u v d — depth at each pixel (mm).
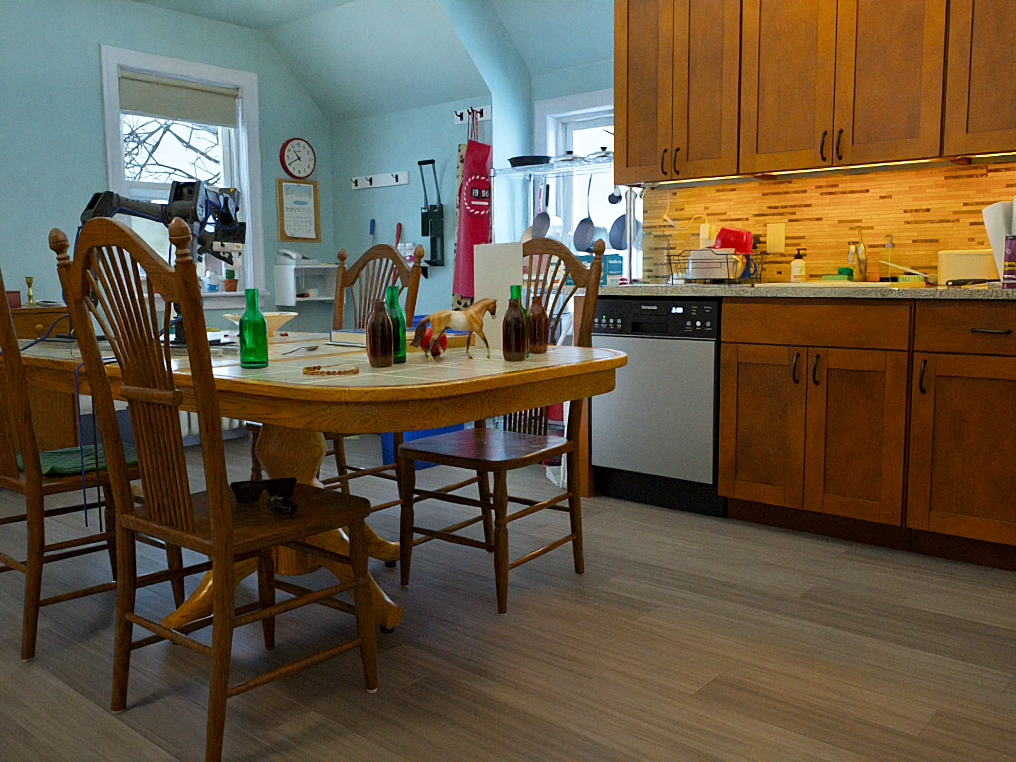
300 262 5406
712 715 1957
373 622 2060
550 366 2054
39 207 4446
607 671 2177
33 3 4360
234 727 1925
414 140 5268
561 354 2355
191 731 1910
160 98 4933
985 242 3294
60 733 1907
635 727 1909
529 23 4780
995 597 2642
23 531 3426
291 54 5380
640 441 3642
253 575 2899
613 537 3276
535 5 4665
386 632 2419
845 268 3611
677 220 4122
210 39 5084
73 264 1827
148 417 1831
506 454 2559
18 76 4331
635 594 2695
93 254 1776
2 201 4315
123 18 4699
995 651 2270
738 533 3311
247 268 5387
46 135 4448
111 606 2638
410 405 1751
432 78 4966
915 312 2919
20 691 2102
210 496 1716
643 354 3592
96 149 4639
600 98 4773
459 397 1827
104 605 2647
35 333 4053
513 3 4722
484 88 4836
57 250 1868
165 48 4885
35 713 1995
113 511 2778
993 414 2783
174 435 1785
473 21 4693
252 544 1781
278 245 5526
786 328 3189
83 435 4422
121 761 1794
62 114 4499
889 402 2979
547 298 2857
